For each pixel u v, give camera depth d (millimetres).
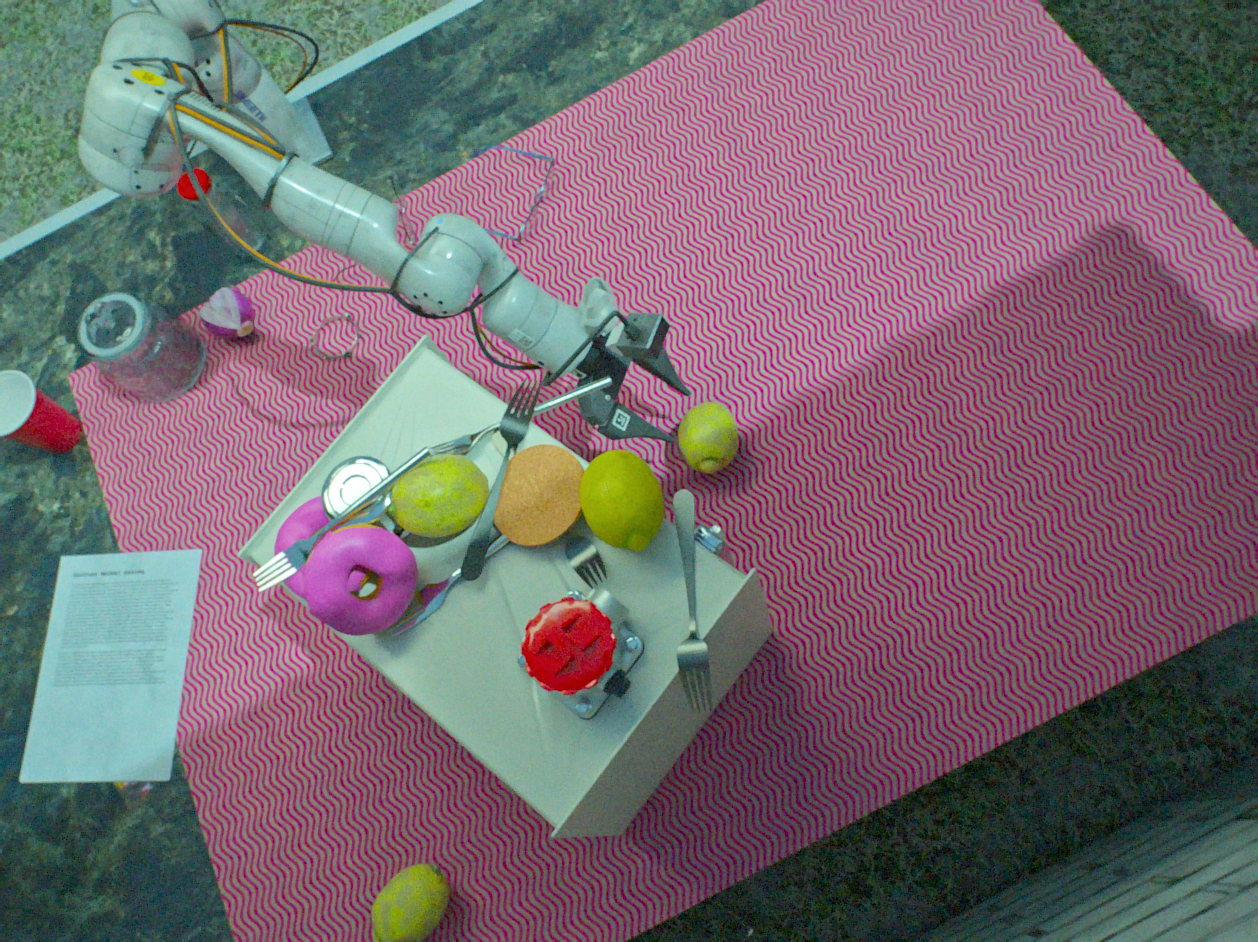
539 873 1158
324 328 1446
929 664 1153
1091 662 1122
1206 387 1194
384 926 1101
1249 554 1128
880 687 1154
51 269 1574
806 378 1289
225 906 1212
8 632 1385
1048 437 1209
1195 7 2220
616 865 1146
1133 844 1520
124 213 1583
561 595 940
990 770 1814
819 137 1397
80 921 1240
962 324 1274
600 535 901
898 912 1770
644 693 897
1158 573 1139
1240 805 1382
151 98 937
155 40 1088
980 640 1151
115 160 955
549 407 1000
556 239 1423
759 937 1798
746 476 1262
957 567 1181
